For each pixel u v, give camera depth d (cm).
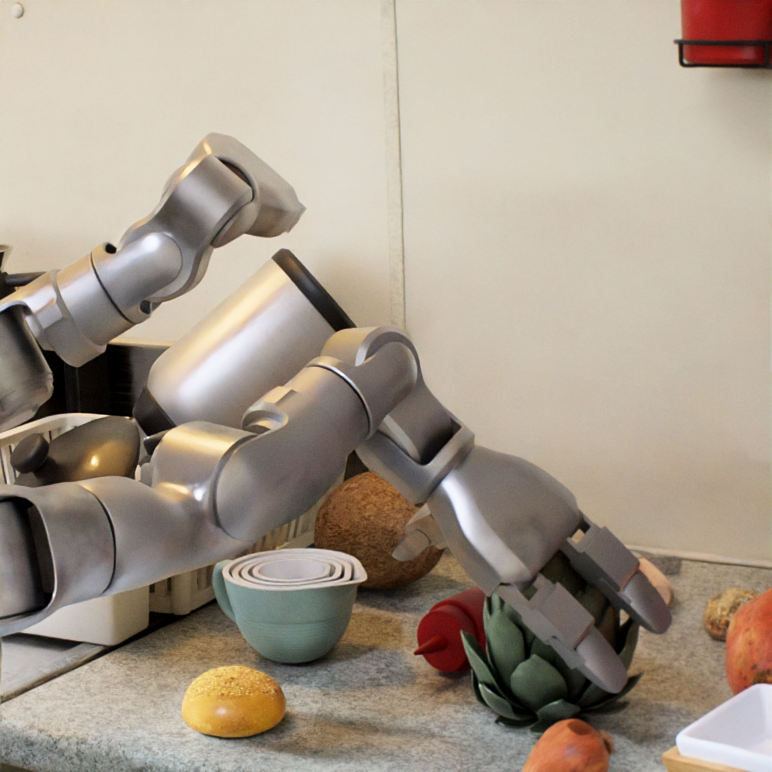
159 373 176.5
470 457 123.5
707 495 166.6
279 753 128.4
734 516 165.4
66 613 153.4
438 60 173.9
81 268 130.9
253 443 114.1
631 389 169.0
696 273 163.6
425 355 180.2
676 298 165.1
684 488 167.7
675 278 164.8
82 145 198.1
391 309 181.1
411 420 122.9
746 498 164.5
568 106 167.5
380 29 176.6
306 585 142.3
